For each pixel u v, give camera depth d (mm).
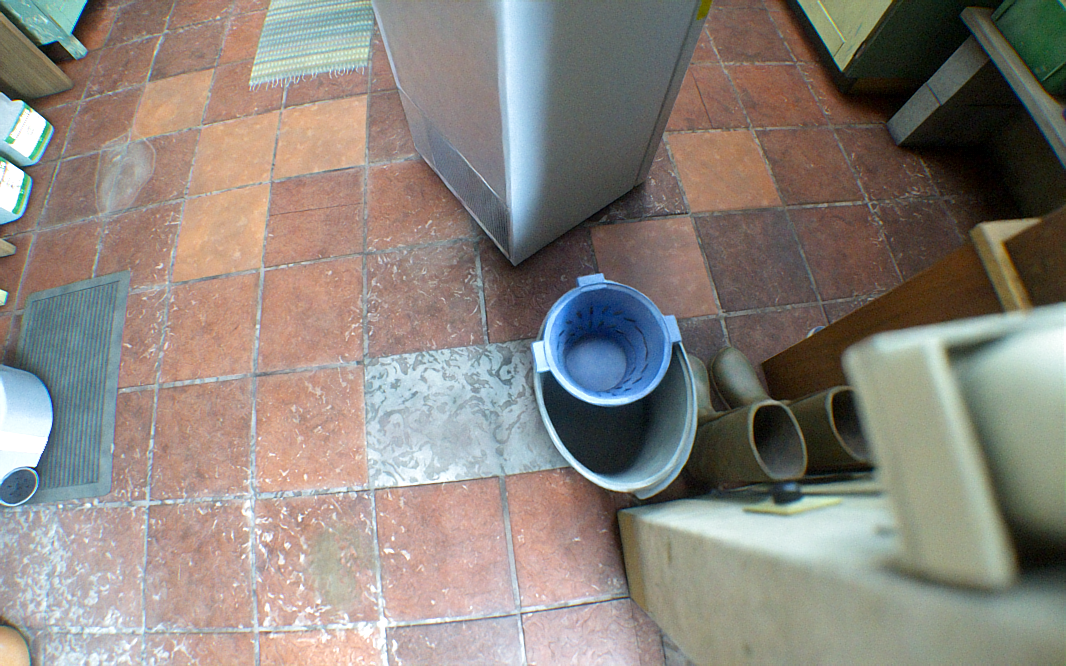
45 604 873
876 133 1283
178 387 1047
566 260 1140
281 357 1070
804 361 873
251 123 1322
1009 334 225
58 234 1211
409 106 1039
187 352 1077
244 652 852
